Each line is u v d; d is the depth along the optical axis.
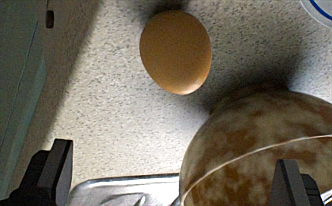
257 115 0.429
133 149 0.530
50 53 0.550
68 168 0.239
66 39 0.422
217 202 0.529
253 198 0.542
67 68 0.421
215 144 0.432
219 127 0.440
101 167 0.546
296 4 0.400
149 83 0.442
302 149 0.533
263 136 0.415
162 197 0.655
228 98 0.481
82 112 0.456
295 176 0.232
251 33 0.417
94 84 0.427
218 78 0.459
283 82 0.487
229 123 0.436
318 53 0.461
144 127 0.499
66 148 0.236
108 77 0.423
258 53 0.441
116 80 0.429
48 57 0.556
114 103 0.455
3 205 0.207
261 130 0.419
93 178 0.562
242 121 0.430
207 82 0.460
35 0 0.663
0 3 0.867
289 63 0.464
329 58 0.471
